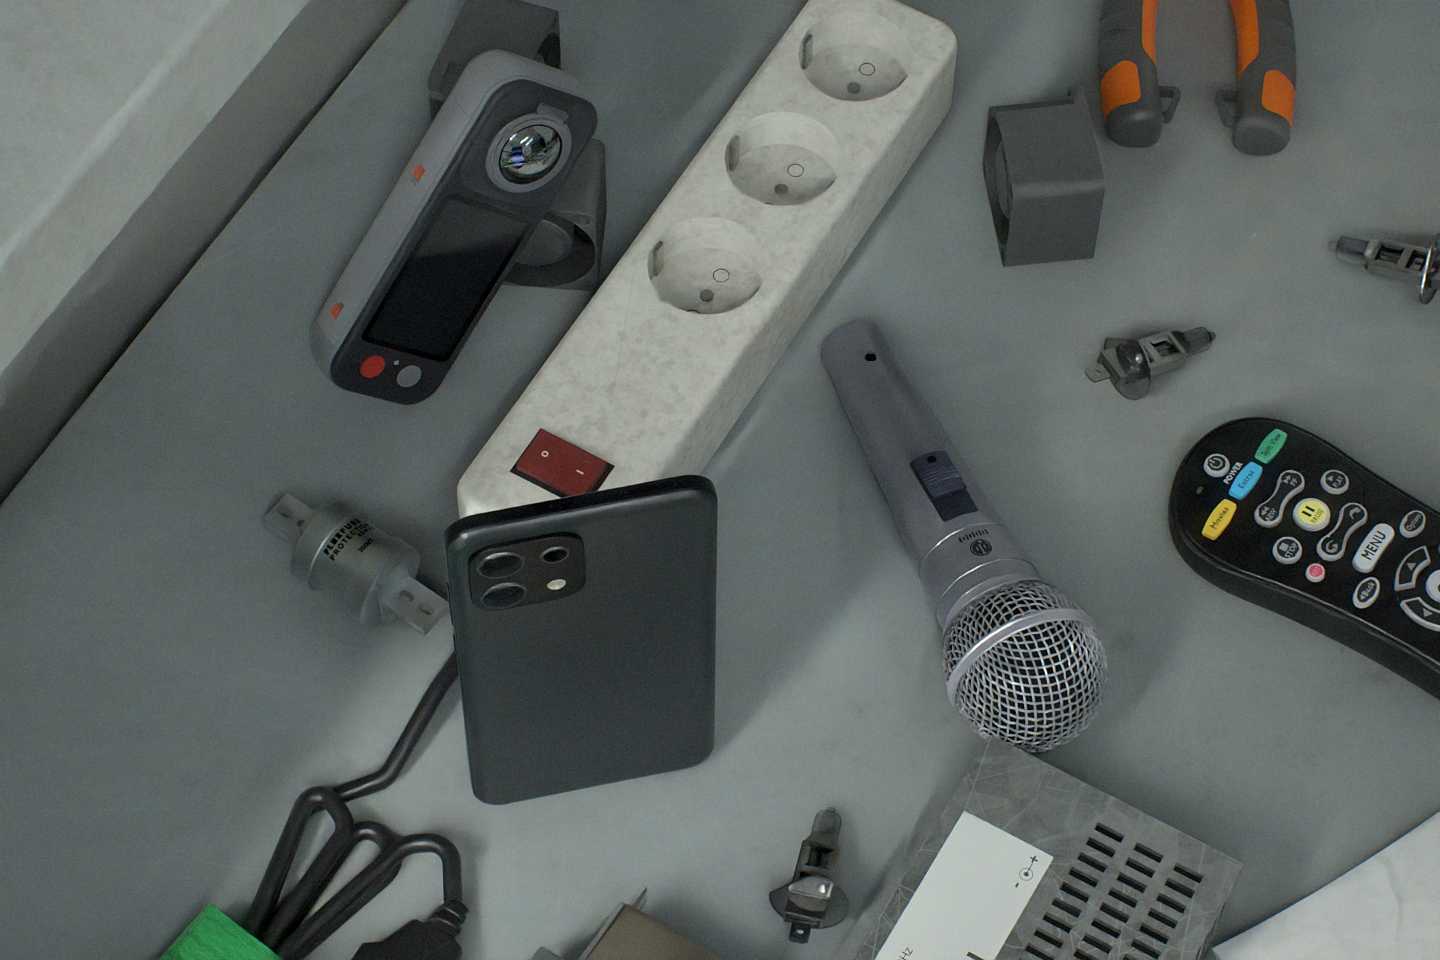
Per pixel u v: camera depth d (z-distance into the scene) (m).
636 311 1.122
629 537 0.952
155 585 1.112
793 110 1.166
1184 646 1.104
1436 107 1.220
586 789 1.075
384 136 1.209
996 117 1.163
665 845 1.065
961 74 1.226
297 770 1.078
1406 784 1.079
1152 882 1.025
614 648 1.002
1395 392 1.156
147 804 1.071
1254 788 1.078
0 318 0.452
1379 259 1.173
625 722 1.041
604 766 1.062
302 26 1.264
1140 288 1.178
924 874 1.026
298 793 1.074
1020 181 1.146
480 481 1.087
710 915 1.053
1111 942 1.015
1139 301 1.175
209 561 1.117
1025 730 1.053
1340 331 1.169
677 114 1.215
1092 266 1.182
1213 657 1.102
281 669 1.097
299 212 1.191
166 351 1.160
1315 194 1.199
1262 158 1.207
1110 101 1.188
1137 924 1.018
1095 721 1.090
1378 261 1.172
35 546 1.120
